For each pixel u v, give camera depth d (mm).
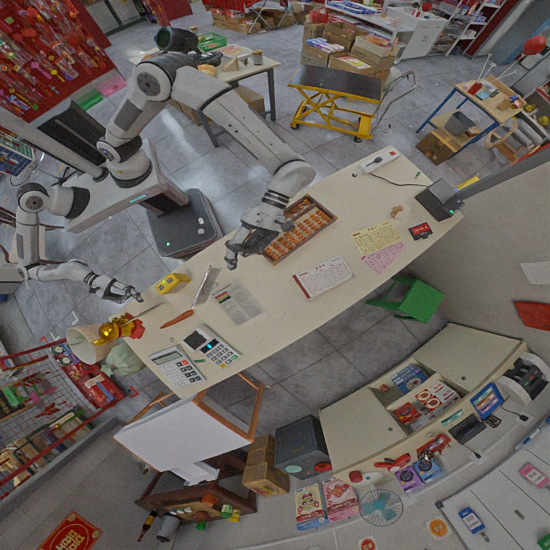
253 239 514
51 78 1255
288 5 1854
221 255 764
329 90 1182
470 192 687
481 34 1552
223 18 1902
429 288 1216
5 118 236
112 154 487
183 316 715
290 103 1863
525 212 516
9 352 1548
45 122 373
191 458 807
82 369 1327
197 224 1449
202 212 1458
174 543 551
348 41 1266
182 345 728
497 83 1019
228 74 1061
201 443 825
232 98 283
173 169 1774
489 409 758
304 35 1893
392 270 759
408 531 362
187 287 752
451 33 1617
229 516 670
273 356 1606
